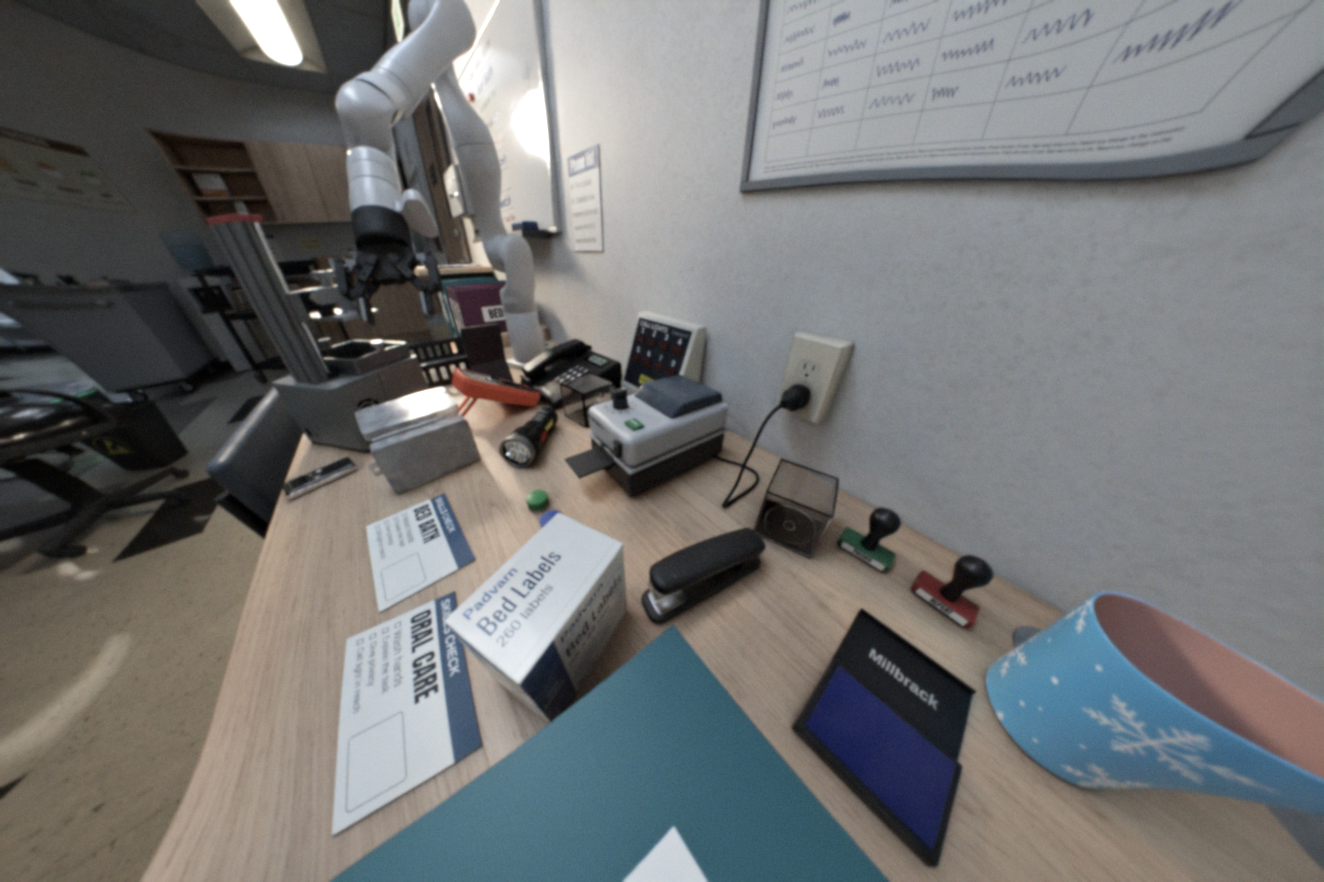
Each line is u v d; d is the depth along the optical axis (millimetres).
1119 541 238
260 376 2531
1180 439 194
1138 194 176
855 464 437
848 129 302
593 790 124
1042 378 256
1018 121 207
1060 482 265
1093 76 172
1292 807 117
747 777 129
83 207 1977
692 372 589
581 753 136
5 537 963
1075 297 221
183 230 2324
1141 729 135
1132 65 161
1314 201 143
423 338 3770
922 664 247
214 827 147
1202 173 158
